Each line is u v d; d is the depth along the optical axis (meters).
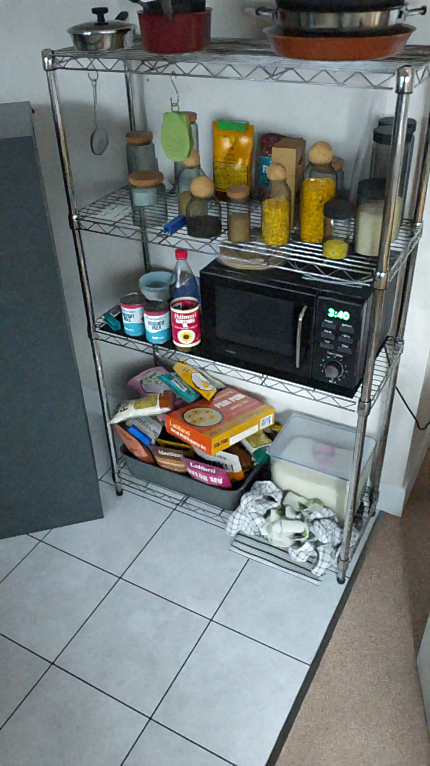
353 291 1.522
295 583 2.010
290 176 1.535
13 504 2.126
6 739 1.639
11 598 1.998
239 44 1.522
